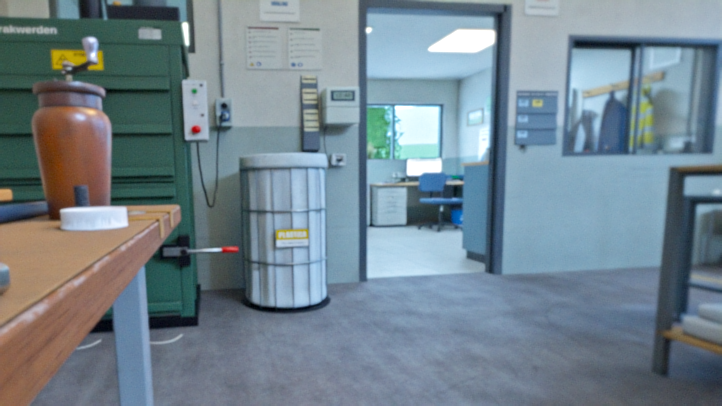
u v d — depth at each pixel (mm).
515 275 2794
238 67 2452
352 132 2586
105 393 1316
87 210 316
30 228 309
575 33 2704
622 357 1498
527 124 2721
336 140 2579
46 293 120
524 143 2734
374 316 2009
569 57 2717
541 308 2078
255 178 2084
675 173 1287
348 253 2674
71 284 138
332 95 2413
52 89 364
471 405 1201
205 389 1328
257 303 2168
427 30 4199
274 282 2103
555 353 1544
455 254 3617
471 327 1833
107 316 1848
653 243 2963
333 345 1663
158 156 1798
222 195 2526
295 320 1975
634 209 2911
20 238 249
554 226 2845
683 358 1479
